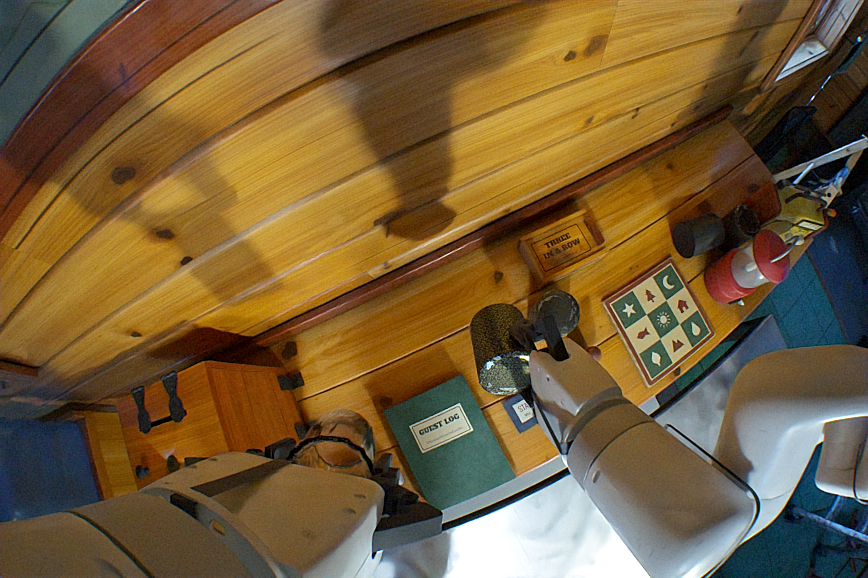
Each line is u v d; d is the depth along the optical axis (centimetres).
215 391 39.9
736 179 64.8
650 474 14.6
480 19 25.0
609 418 20.4
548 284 62.7
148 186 23.7
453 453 52.6
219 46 17.6
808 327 111.9
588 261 59.4
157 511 5.6
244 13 15.1
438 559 47.3
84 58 11.2
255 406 47.8
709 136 70.3
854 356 9.1
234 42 18.0
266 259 41.9
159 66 14.7
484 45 27.5
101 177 19.7
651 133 62.5
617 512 14.7
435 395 56.9
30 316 24.4
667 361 53.2
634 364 55.1
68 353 35.0
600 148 57.2
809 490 75.6
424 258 63.7
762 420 11.4
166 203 26.0
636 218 65.6
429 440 54.0
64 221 20.0
